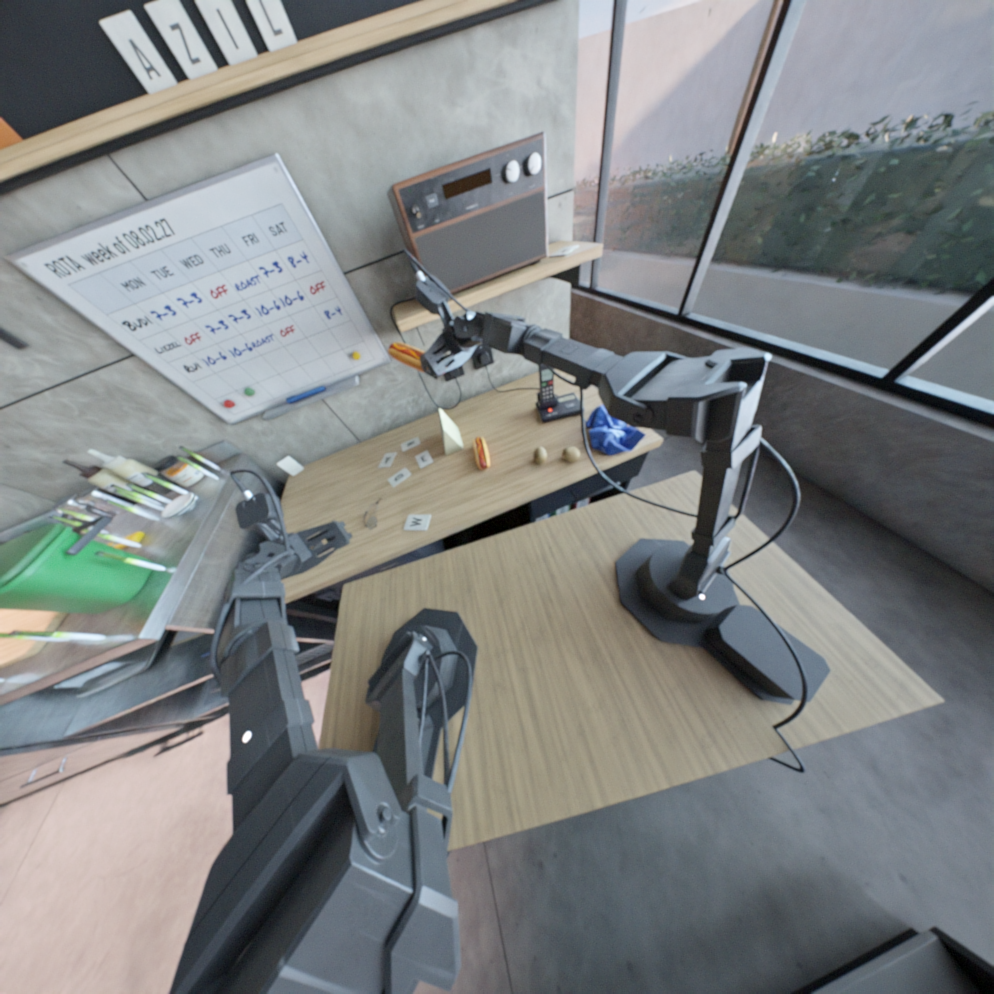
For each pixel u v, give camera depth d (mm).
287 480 1036
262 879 113
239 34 387
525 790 361
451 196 487
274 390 773
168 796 1025
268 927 108
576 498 754
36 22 337
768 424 1304
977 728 694
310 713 178
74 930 842
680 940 609
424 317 599
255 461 932
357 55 434
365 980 100
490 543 622
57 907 886
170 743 1149
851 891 596
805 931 580
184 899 835
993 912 540
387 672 356
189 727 1174
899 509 987
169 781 1057
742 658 363
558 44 500
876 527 1047
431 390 957
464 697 438
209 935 106
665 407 222
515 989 617
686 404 202
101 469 731
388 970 101
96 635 493
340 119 484
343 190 548
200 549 646
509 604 524
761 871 641
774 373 1197
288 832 120
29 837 1038
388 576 630
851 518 1089
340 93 464
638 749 361
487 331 362
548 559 565
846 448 1064
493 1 432
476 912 700
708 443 235
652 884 666
